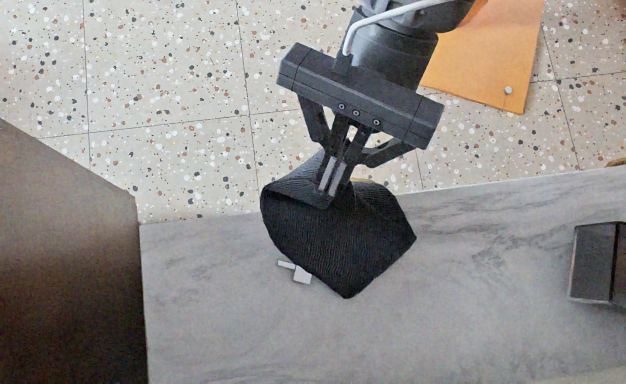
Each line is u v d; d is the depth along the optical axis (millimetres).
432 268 620
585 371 595
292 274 615
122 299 1115
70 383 757
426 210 636
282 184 607
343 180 560
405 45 480
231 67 1563
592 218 638
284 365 590
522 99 1544
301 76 458
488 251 626
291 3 1617
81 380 805
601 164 1514
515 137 1528
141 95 1536
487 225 633
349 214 625
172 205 1460
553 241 630
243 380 586
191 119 1521
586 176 650
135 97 1534
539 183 647
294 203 632
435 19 462
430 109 443
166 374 586
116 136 1504
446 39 1585
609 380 551
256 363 590
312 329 600
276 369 589
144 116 1520
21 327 619
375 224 622
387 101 441
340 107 457
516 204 640
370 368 591
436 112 441
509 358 597
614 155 1521
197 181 1478
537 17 1610
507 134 1530
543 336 604
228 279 612
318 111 556
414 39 479
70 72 1548
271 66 1566
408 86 500
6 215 612
